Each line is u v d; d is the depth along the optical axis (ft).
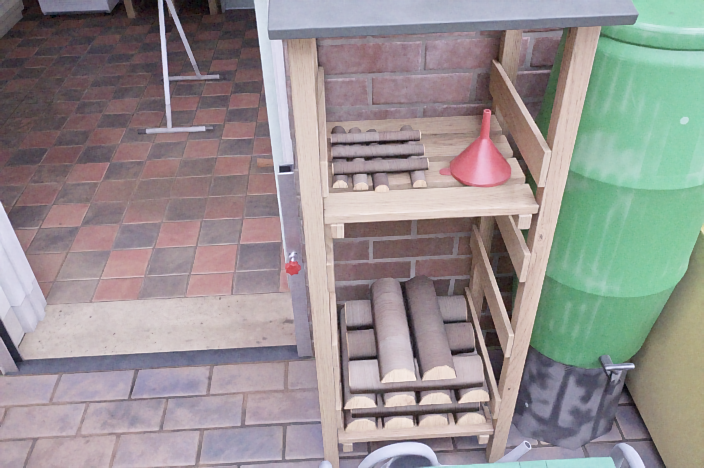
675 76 3.255
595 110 3.540
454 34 4.222
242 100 10.678
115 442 5.511
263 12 5.042
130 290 7.029
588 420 5.173
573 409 5.080
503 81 4.063
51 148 9.552
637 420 5.557
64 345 6.404
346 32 2.688
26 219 8.131
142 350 6.326
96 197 8.489
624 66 3.335
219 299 6.878
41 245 7.700
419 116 4.603
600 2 2.749
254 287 7.017
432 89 4.466
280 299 6.856
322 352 4.249
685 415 4.649
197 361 6.182
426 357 4.646
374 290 5.239
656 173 3.556
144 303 6.857
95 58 12.258
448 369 4.557
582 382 4.892
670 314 4.768
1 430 5.626
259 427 5.591
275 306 6.773
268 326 6.544
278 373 6.062
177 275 7.219
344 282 5.599
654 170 3.548
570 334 4.517
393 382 4.692
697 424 4.490
